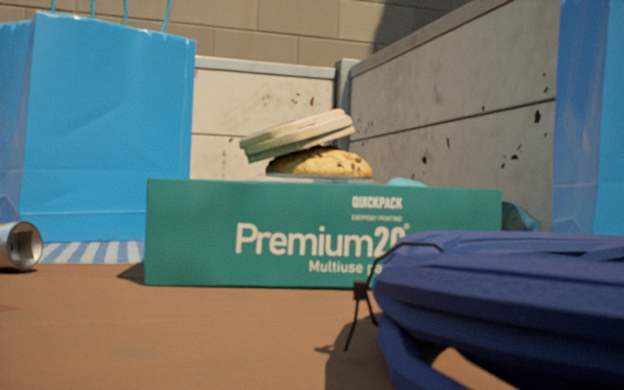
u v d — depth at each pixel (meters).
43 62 0.619
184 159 0.715
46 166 0.621
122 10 2.835
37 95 0.616
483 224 0.387
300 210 0.377
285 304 0.325
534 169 0.886
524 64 0.917
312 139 0.489
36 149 0.615
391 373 0.162
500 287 0.126
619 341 0.107
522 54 0.922
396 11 3.196
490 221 0.387
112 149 0.662
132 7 2.847
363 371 0.205
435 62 1.183
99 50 0.647
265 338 0.247
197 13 2.926
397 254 0.209
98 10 2.808
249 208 0.375
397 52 1.343
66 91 0.630
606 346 0.112
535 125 0.887
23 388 0.176
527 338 0.125
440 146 1.153
